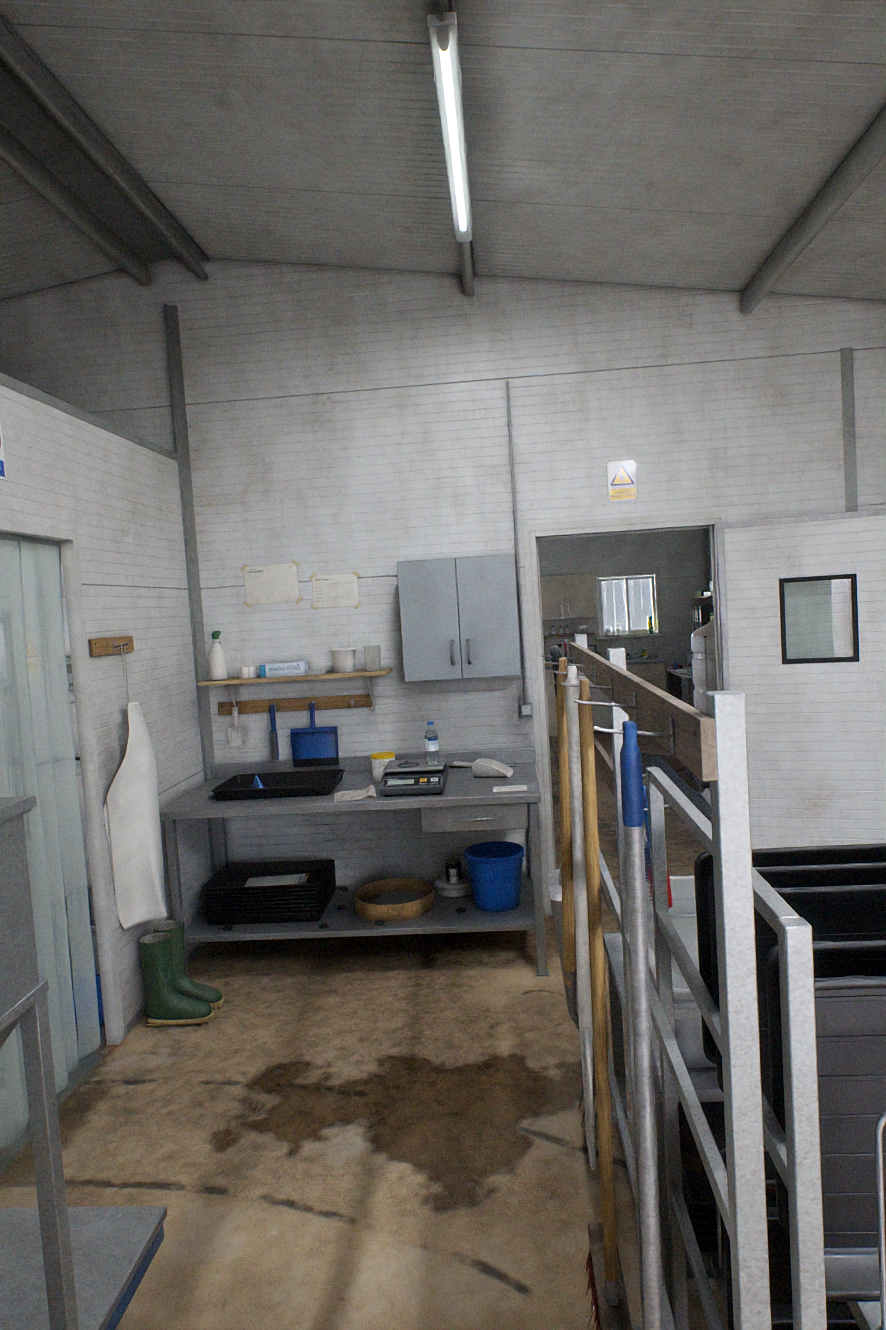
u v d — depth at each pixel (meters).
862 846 1.507
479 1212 2.394
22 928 1.655
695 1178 2.118
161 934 3.692
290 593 4.577
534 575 4.484
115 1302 2.045
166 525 4.317
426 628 4.263
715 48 2.504
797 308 4.308
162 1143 2.806
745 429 4.365
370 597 4.552
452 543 4.504
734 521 4.400
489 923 3.949
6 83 2.995
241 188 3.656
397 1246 2.286
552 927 4.440
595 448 4.423
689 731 0.974
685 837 5.909
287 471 4.536
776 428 4.355
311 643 4.590
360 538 4.534
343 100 2.933
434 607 4.253
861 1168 1.061
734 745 0.929
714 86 2.682
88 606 3.453
